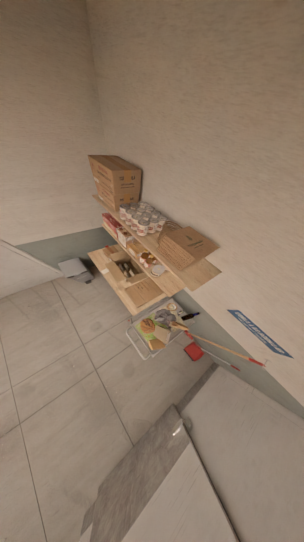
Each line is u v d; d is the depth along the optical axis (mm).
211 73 320
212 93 338
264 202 383
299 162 294
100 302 2024
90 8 447
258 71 269
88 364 1549
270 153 320
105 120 710
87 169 915
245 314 733
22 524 945
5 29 424
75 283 2146
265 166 339
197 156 453
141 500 873
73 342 1656
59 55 506
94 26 471
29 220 1035
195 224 638
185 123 424
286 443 818
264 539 595
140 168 713
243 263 555
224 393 1312
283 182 331
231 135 356
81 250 1771
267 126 300
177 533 691
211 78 324
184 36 319
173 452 1028
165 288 943
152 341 1108
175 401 1479
